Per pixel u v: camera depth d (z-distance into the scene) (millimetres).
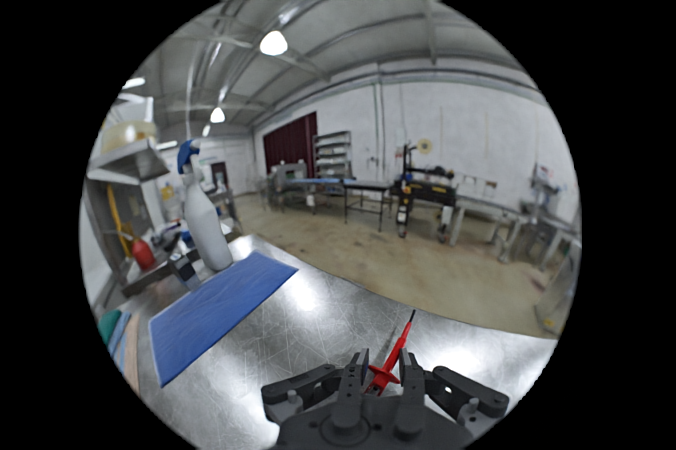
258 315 166
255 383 85
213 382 71
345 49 1979
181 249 332
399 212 1902
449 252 1577
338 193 4653
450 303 913
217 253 238
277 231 2495
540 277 595
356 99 3216
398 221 1961
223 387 70
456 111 1976
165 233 409
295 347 130
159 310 125
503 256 1139
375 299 189
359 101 3204
